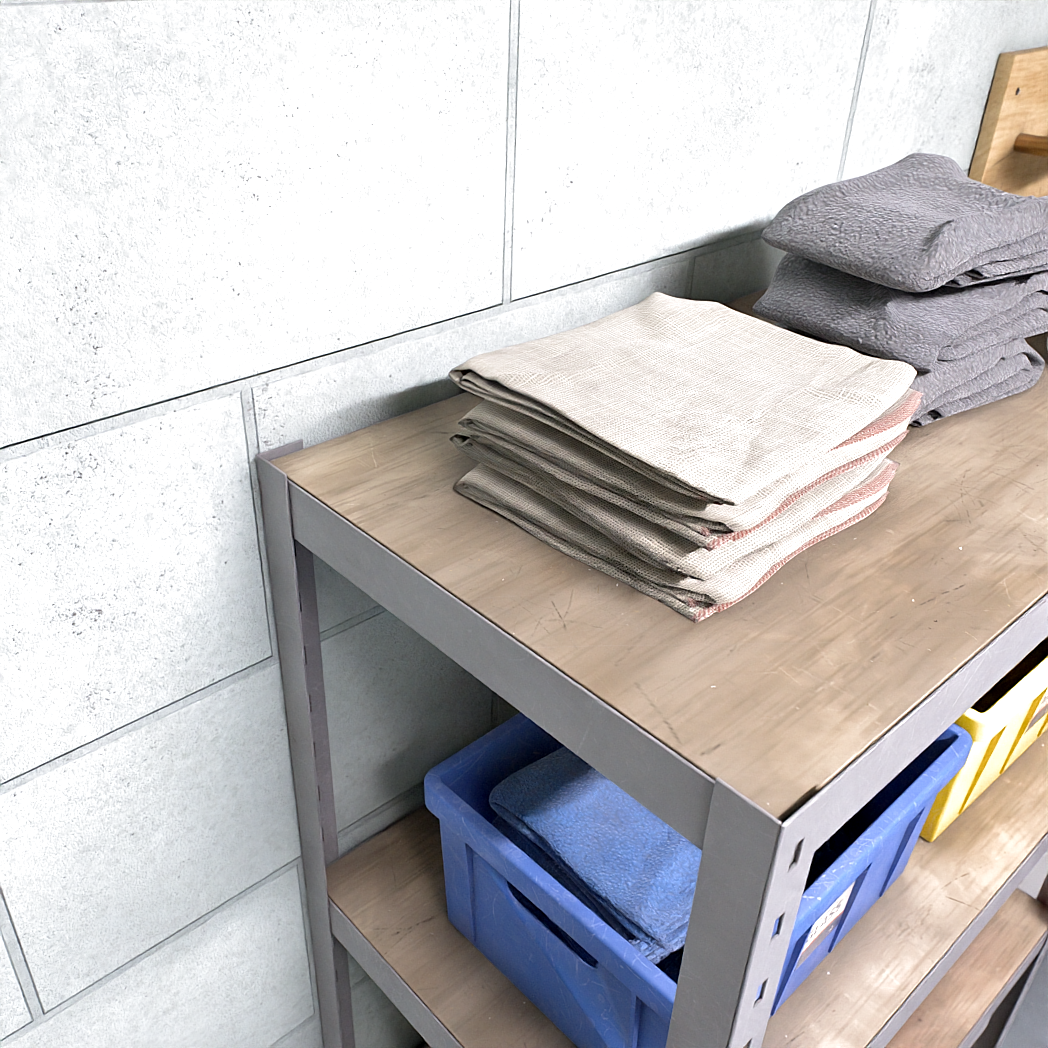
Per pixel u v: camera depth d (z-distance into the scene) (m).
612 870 0.716
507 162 0.731
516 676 0.544
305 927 0.943
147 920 0.800
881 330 0.720
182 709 0.735
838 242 0.726
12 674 0.631
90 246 0.556
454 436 0.666
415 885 0.902
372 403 0.738
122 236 0.566
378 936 0.858
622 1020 0.708
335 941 0.978
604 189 0.811
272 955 0.927
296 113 0.606
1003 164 1.232
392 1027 1.128
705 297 0.963
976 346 0.731
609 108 0.778
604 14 0.736
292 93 0.599
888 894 0.910
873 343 0.721
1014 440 0.748
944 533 0.636
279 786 0.840
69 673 0.659
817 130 0.975
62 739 0.676
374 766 0.914
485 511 0.641
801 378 0.634
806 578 0.590
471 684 0.964
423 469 0.684
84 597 0.643
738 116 0.886
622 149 0.806
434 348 0.757
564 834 0.741
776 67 0.894
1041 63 1.190
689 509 0.543
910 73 1.045
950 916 0.892
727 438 0.562
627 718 0.489
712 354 0.665
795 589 0.580
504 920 0.786
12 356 0.552
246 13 0.562
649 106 0.807
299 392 0.691
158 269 0.588
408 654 0.882
